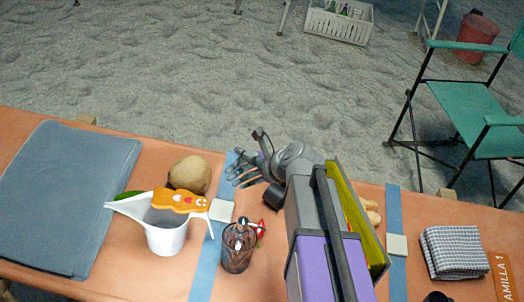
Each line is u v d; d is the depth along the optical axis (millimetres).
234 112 2377
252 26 3039
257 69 2682
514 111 2778
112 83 2419
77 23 2813
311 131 2351
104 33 2762
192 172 1216
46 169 1249
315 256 584
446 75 2958
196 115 2321
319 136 2331
